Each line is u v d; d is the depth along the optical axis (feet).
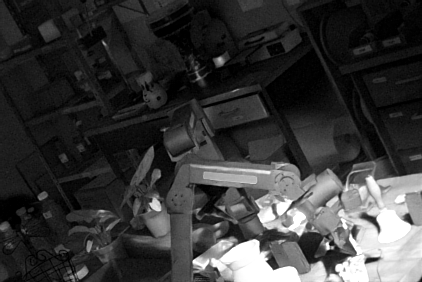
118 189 21.003
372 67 13.795
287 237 9.671
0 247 19.573
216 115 16.380
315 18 15.757
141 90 19.489
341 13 15.572
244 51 16.691
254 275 8.894
